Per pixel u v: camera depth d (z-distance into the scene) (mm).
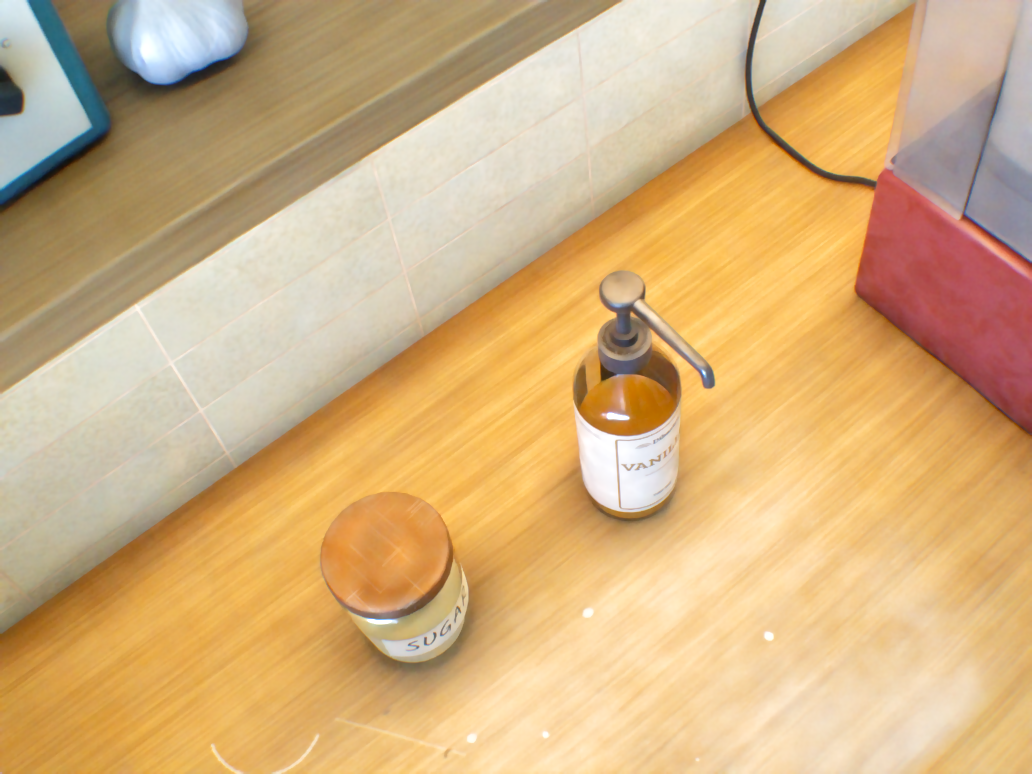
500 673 822
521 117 893
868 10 1132
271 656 848
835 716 775
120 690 844
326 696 826
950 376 918
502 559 873
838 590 827
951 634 798
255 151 459
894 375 925
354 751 800
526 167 939
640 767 772
